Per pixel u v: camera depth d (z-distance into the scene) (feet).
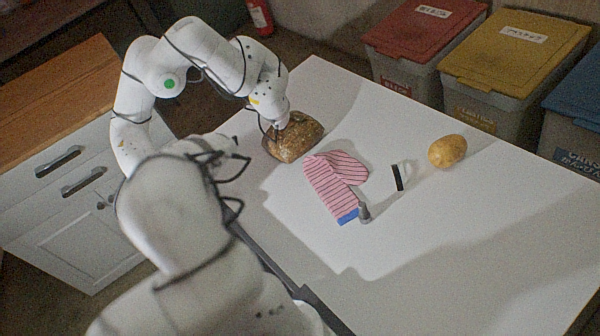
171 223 1.071
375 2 6.718
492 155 3.132
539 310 2.381
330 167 3.376
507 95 4.106
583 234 2.586
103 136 4.792
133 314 1.107
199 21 2.324
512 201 2.851
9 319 6.309
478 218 2.837
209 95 8.697
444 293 2.579
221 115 8.147
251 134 4.028
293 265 2.986
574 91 3.810
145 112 2.856
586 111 3.646
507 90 4.052
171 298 1.114
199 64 2.426
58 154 4.619
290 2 8.683
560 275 2.470
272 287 1.777
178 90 2.429
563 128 3.900
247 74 2.614
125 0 9.405
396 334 2.501
